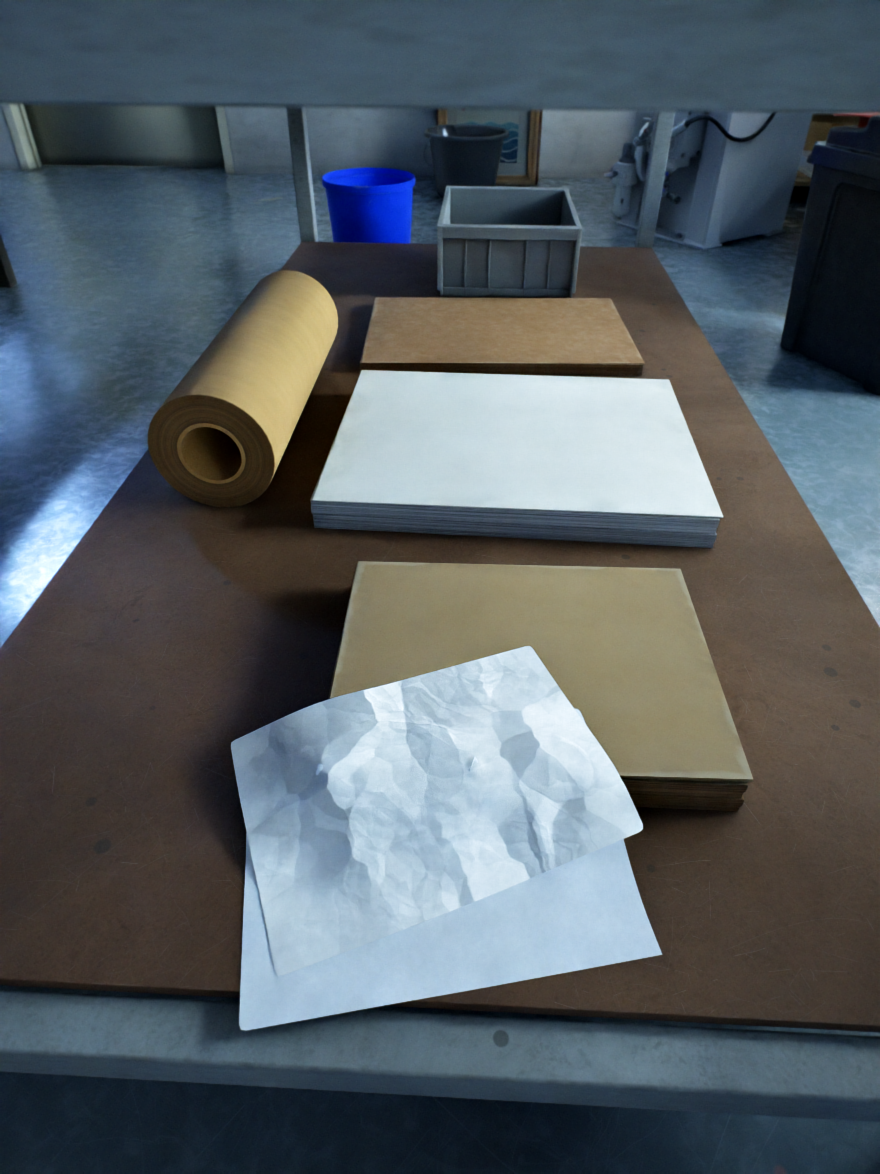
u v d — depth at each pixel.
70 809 0.629
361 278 1.760
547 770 0.609
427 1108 0.608
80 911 0.560
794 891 0.574
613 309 1.536
